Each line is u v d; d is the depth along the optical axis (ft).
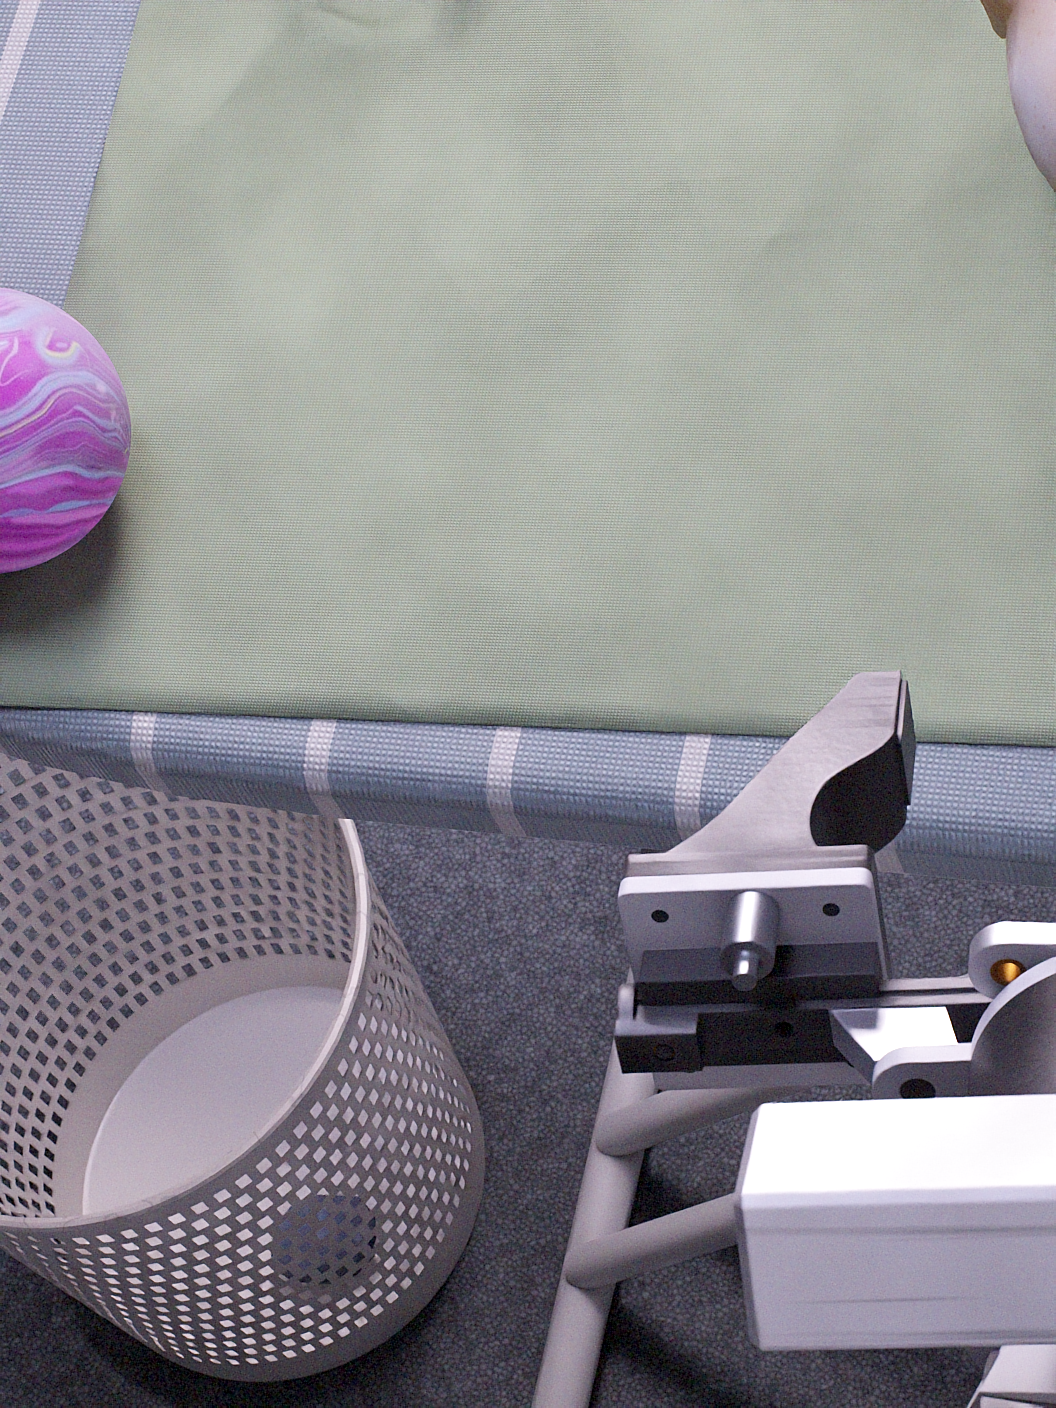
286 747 3.189
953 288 3.223
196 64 3.519
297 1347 6.010
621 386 3.259
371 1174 5.704
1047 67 2.832
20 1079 6.201
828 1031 2.243
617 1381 6.027
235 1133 6.365
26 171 3.516
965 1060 2.169
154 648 3.256
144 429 3.356
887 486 3.156
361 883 5.460
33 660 3.280
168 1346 6.036
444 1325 6.137
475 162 3.397
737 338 3.253
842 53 3.354
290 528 3.277
